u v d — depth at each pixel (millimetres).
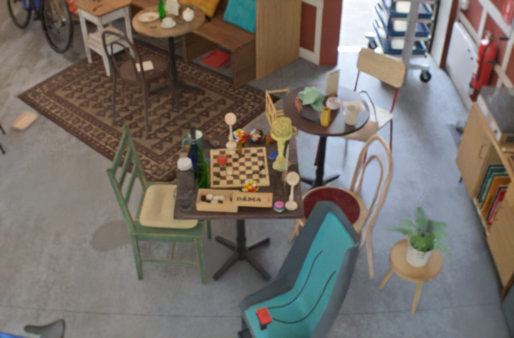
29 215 3589
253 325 2178
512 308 2748
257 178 2785
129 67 4195
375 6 4953
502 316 2938
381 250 3369
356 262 3299
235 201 2616
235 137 3001
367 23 5801
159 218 2924
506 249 2895
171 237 2882
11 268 3220
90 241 3422
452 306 3018
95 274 3215
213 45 5292
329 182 3801
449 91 4775
